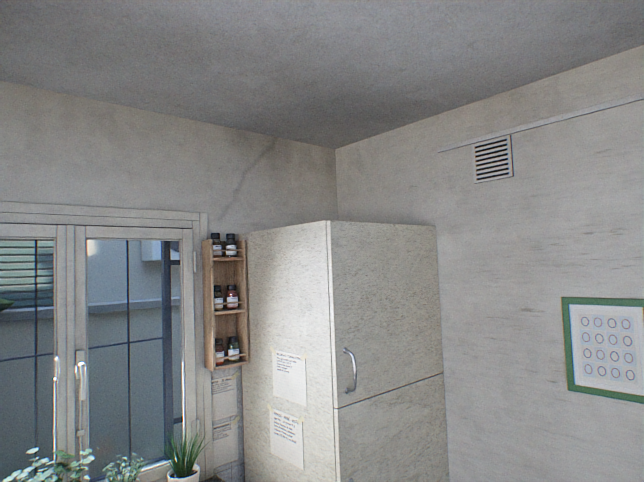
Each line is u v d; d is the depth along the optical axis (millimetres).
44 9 974
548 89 1445
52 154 1393
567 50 1263
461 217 1686
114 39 1110
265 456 1643
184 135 1697
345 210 2181
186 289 1639
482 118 1624
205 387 1670
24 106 1352
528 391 1486
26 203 1328
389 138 1967
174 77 1340
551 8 1046
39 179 1365
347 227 1430
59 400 1342
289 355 1530
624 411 1275
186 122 1707
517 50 1252
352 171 2145
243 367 1771
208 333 1648
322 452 1394
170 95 1476
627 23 1128
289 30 1099
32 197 1349
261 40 1142
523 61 1323
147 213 1569
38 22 1023
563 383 1402
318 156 2162
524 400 1496
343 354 1378
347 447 1362
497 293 1573
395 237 1592
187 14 1014
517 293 1518
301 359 1478
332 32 1116
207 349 1653
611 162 1306
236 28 1081
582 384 1349
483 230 1616
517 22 1103
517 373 1515
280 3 985
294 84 1426
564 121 1407
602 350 1308
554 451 1421
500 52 1260
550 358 1433
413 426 1585
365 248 1481
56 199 1392
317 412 1415
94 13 996
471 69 1365
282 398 1563
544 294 1449
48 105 1395
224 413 1725
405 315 1599
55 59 1200
